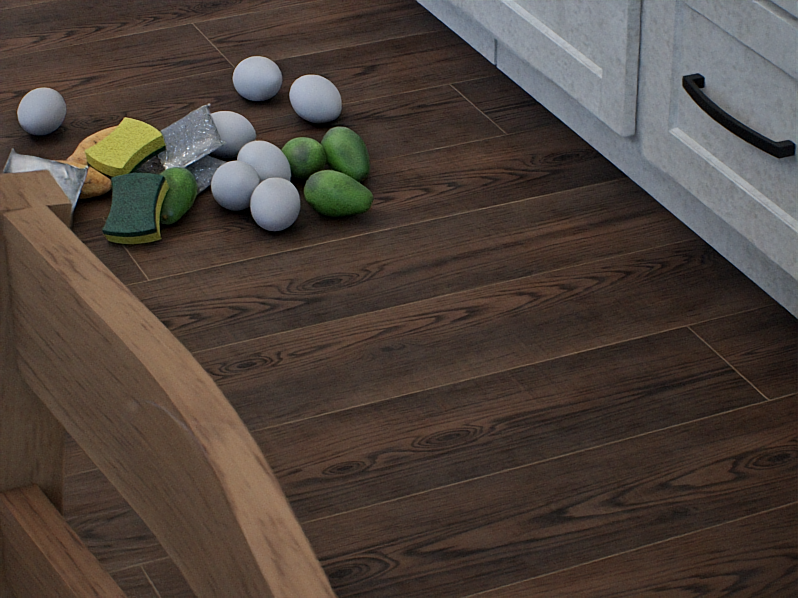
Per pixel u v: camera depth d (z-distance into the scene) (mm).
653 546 2346
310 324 2735
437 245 2904
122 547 2346
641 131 2846
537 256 2879
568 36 2948
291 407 2577
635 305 2773
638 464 2477
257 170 2987
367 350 2684
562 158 3117
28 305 939
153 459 852
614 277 2833
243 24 3518
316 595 716
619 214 2976
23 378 971
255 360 2665
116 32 3495
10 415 983
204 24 3519
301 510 2404
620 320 2742
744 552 2336
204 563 818
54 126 3162
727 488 2436
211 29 3502
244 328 2728
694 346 2690
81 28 3509
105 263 2865
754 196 2591
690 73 2679
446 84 3326
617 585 2289
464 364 2657
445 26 3509
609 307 2769
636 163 3040
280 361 2663
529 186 3045
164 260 2872
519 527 2377
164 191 2930
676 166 2739
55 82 3337
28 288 933
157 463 849
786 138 2514
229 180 2936
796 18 2457
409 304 2776
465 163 3104
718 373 2638
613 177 3068
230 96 3291
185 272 2846
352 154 3034
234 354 2676
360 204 2942
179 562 853
